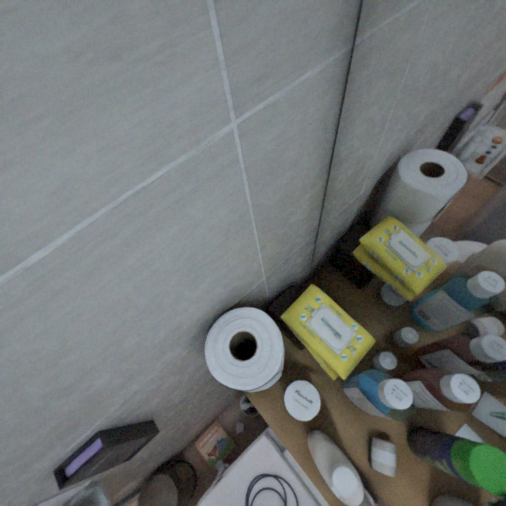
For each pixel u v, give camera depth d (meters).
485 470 0.336
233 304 0.460
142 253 0.228
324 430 0.545
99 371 0.305
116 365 0.322
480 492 0.472
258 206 0.306
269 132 0.237
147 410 0.517
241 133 0.216
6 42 0.103
